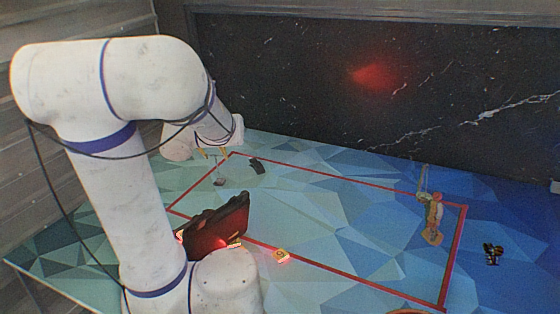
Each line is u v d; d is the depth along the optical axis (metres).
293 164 1.935
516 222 1.477
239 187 1.794
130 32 2.133
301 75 1.965
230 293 0.911
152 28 2.267
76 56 0.591
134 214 0.767
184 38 2.351
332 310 1.196
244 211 1.304
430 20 1.523
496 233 1.434
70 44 0.610
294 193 1.727
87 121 0.628
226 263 0.983
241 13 1.915
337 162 1.925
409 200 1.632
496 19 1.424
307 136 2.131
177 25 2.328
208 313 0.946
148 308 0.930
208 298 0.932
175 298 0.938
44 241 1.558
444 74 1.632
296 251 1.421
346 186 1.747
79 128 0.633
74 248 1.511
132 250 0.819
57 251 1.503
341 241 1.450
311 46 1.862
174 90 0.596
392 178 1.777
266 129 2.249
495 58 1.513
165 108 0.612
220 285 0.923
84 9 1.864
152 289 0.884
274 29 1.914
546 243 1.376
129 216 0.764
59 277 1.386
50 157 1.834
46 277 1.390
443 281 1.263
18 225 1.780
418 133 1.813
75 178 1.987
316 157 1.979
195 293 0.946
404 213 1.563
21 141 1.718
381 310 1.185
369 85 1.816
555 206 1.541
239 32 2.020
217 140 1.066
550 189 1.623
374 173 1.821
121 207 0.745
